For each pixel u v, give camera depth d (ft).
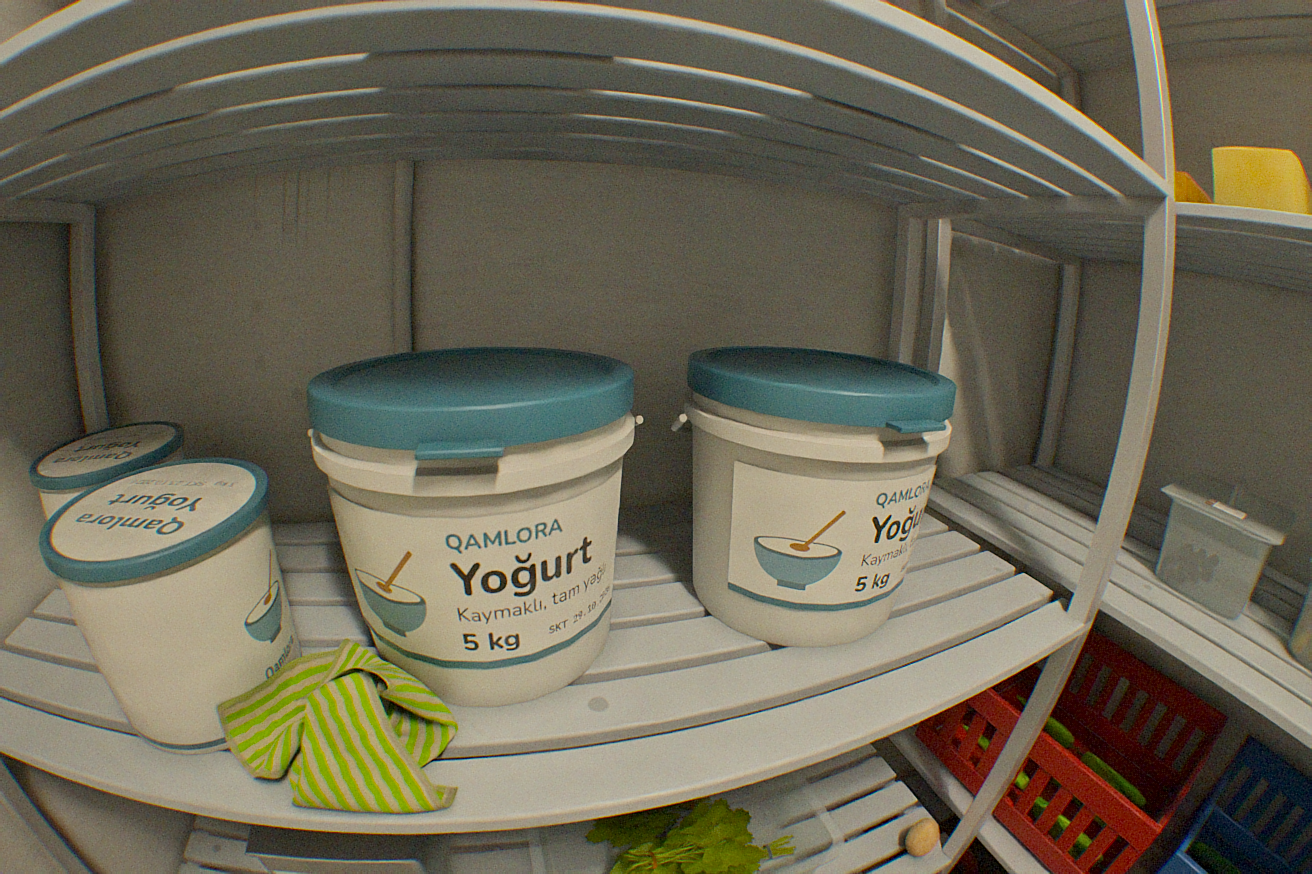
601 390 0.910
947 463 2.509
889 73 0.710
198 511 0.730
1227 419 1.524
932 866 1.496
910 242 1.901
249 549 0.772
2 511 0.692
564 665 1.025
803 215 1.929
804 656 1.171
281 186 1.358
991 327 2.382
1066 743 1.884
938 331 2.052
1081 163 0.876
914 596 1.406
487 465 0.808
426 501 0.799
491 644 0.905
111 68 0.379
